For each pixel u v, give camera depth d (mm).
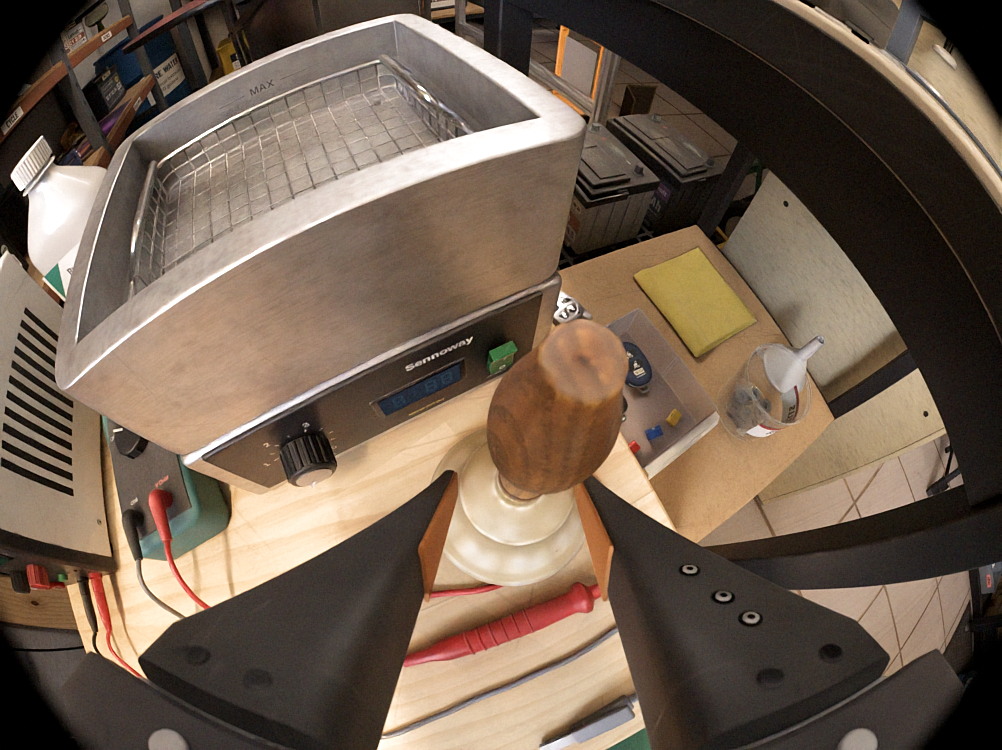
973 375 55
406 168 88
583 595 171
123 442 158
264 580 178
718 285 529
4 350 97
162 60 972
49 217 105
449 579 187
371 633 57
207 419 114
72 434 161
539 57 1586
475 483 149
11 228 341
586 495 122
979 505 53
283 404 138
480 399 226
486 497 145
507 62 217
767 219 503
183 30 851
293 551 187
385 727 149
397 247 103
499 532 144
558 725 154
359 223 89
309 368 125
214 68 1412
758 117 96
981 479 53
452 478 141
